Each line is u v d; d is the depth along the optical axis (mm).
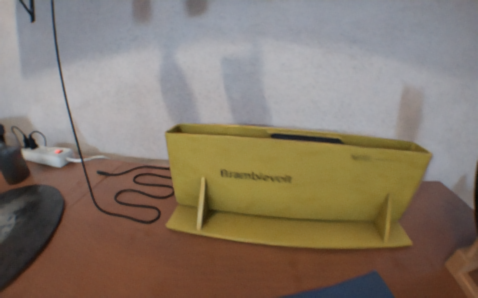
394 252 176
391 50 271
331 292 148
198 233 220
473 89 246
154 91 386
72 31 340
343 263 177
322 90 334
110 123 440
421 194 272
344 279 159
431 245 168
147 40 338
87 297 131
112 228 224
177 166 232
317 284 159
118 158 487
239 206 241
